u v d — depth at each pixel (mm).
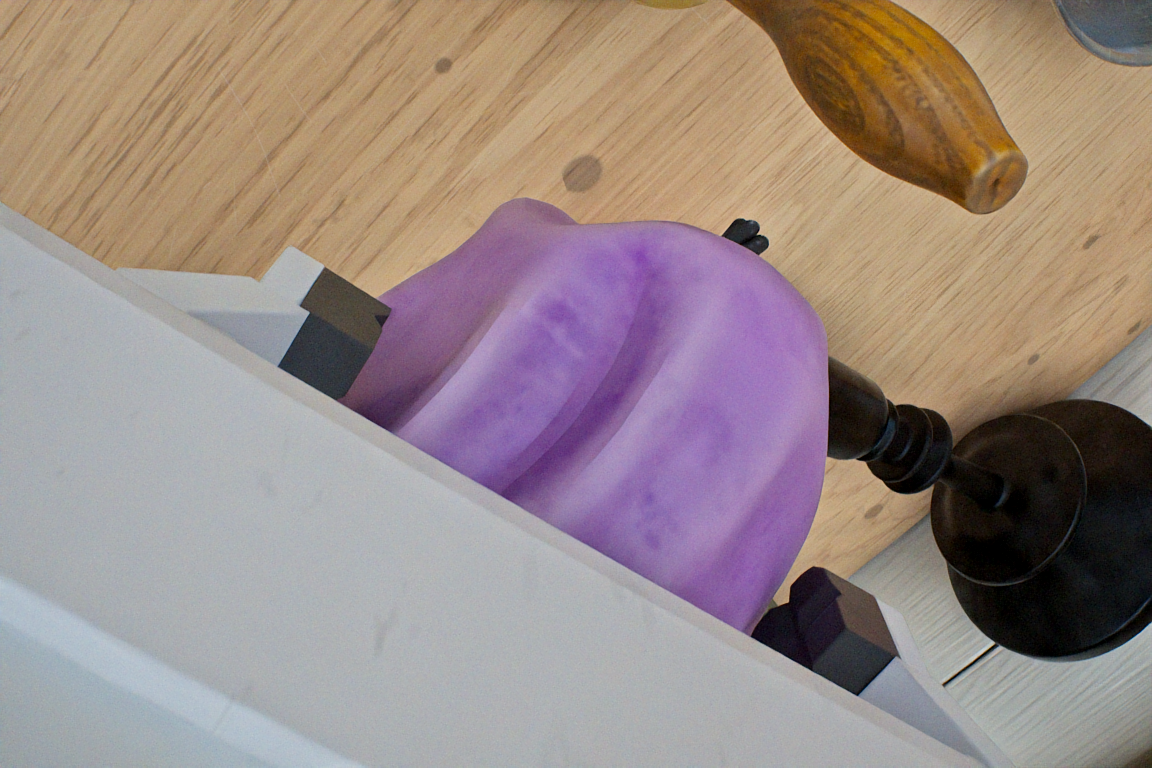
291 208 313
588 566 89
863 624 141
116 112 271
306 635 63
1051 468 472
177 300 100
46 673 53
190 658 56
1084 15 346
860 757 90
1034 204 446
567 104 325
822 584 147
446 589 75
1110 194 463
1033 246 467
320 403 86
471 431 129
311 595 66
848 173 391
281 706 57
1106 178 454
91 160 277
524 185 340
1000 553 478
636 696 78
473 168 328
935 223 430
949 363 504
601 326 134
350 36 283
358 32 283
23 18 244
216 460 71
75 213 286
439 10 288
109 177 283
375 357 147
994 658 555
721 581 134
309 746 57
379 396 138
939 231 434
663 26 318
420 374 136
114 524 61
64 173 276
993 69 382
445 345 137
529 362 131
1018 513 473
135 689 55
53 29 249
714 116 350
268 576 65
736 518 130
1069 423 519
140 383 73
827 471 527
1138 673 508
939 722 131
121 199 289
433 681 67
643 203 364
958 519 498
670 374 127
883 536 598
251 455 74
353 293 130
